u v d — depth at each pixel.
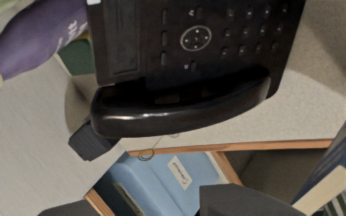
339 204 1.590
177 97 0.453
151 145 0.799
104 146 0.675
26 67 0.435
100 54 0.371
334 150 0.345
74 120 0.807
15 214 0.752
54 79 0.774
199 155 1.086
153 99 0.446
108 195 1.151
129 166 0.949
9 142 0.734
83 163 0.827
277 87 0.481
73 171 0.815
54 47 0.433
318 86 0.454
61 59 0.695
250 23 0.379
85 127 0.665
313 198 0.330
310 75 0.449
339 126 0.477
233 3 0.352
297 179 1.474
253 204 0.112
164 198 1.016
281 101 0.512
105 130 0.441
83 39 0.618
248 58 0.424
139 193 1.017
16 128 0.739
